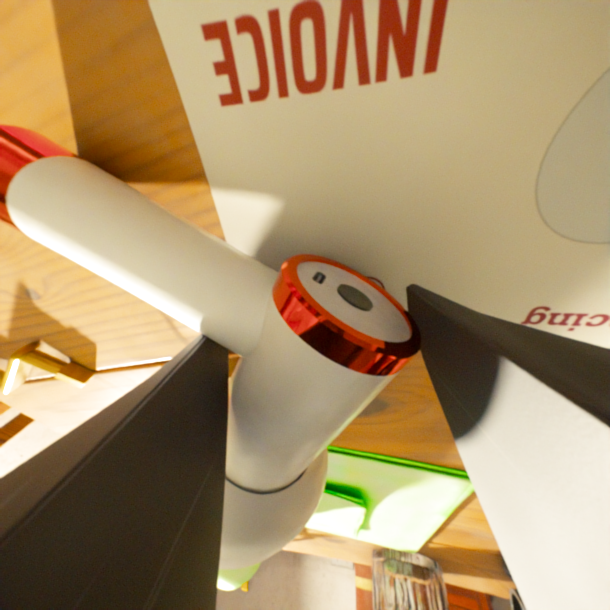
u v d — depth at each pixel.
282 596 1.570
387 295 0.087
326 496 0.209
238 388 0.078
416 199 0.076
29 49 0.075
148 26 0.067
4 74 0.080
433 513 0.208
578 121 0.061
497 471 0.051
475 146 0.067
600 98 0.059
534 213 0.073
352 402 0.066
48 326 0.155
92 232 0.068
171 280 0.069
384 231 0.084
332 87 0.065
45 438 1.191
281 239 0.093
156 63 0.071
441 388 0.069
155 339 0.144
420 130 0.067
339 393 0.062
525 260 0.081
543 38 0.056
